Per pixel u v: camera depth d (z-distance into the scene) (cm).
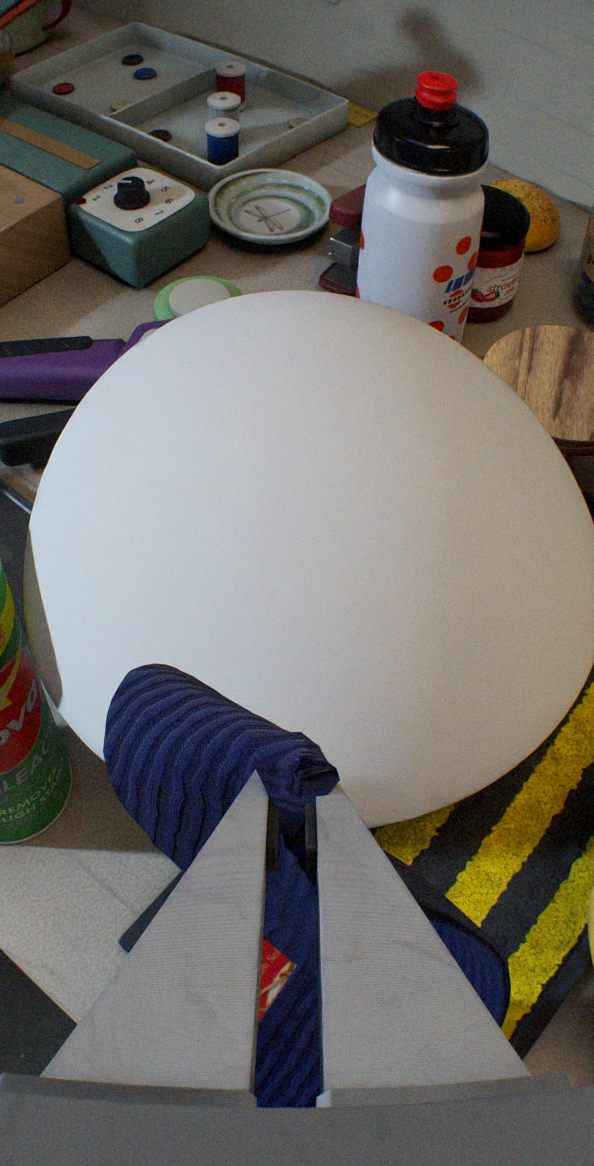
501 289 66.7
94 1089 10.5
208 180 77.7
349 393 33.0
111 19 101.3
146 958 13.7
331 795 19.1
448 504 32.2
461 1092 10.2
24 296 71.7
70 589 34.3
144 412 34.2
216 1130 8.3
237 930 14.5
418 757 31.7
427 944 13.9
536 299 71.0
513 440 34.7
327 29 84.2
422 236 55.8
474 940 29.3
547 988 42.7
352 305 36.9
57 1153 7.9
